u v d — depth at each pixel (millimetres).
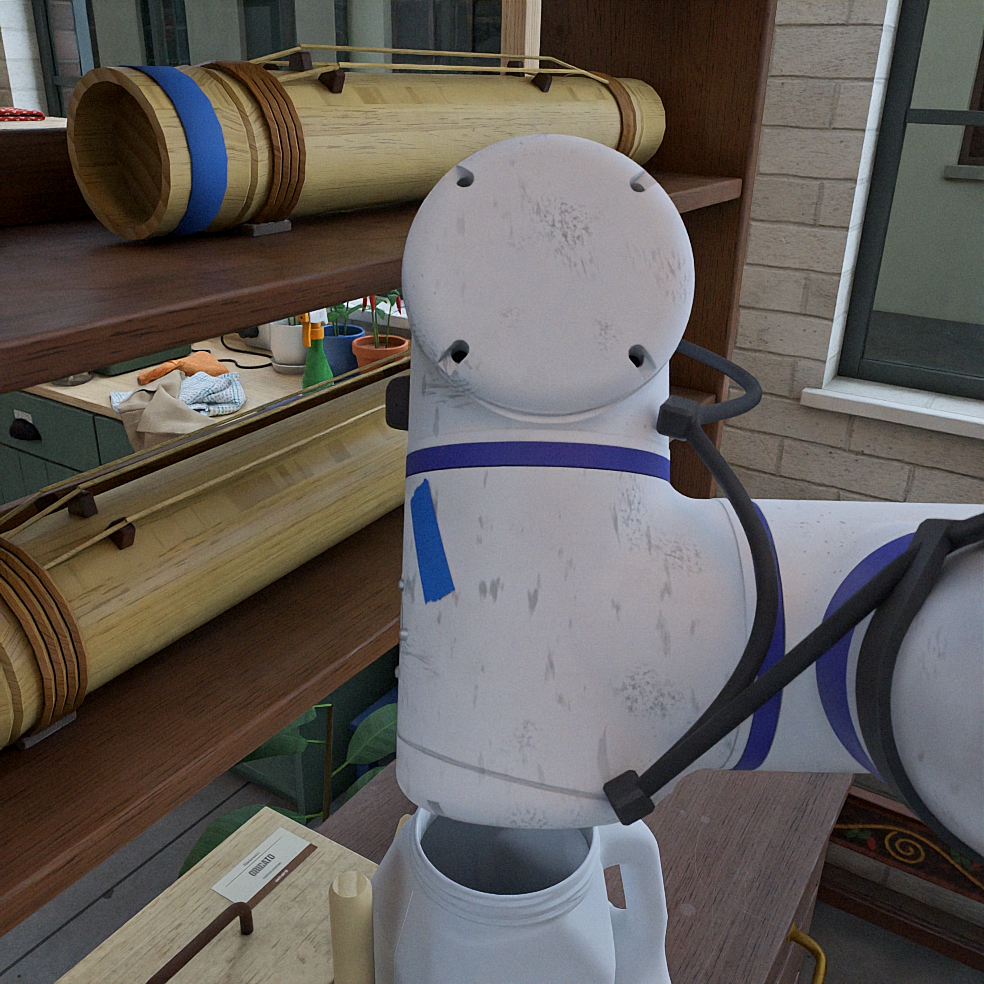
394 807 974
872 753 255
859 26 1445
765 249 1631
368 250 483
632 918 618
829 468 1697
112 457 1941
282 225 528
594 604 309
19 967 1704
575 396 309
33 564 424
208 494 509
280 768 2082
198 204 467
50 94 2648
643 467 327
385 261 468
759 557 298
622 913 651
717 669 307
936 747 217
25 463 2133
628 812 295
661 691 308
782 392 1698
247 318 399
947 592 235
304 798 2010
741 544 320
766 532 303
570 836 591
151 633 469
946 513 338
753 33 835
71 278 404
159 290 387
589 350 308
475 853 632
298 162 506
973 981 1722
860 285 1662
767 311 1664
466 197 314
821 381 1654
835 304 1598
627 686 308
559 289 311
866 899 1677
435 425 331
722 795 1001
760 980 797
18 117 2270
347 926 497
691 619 308
